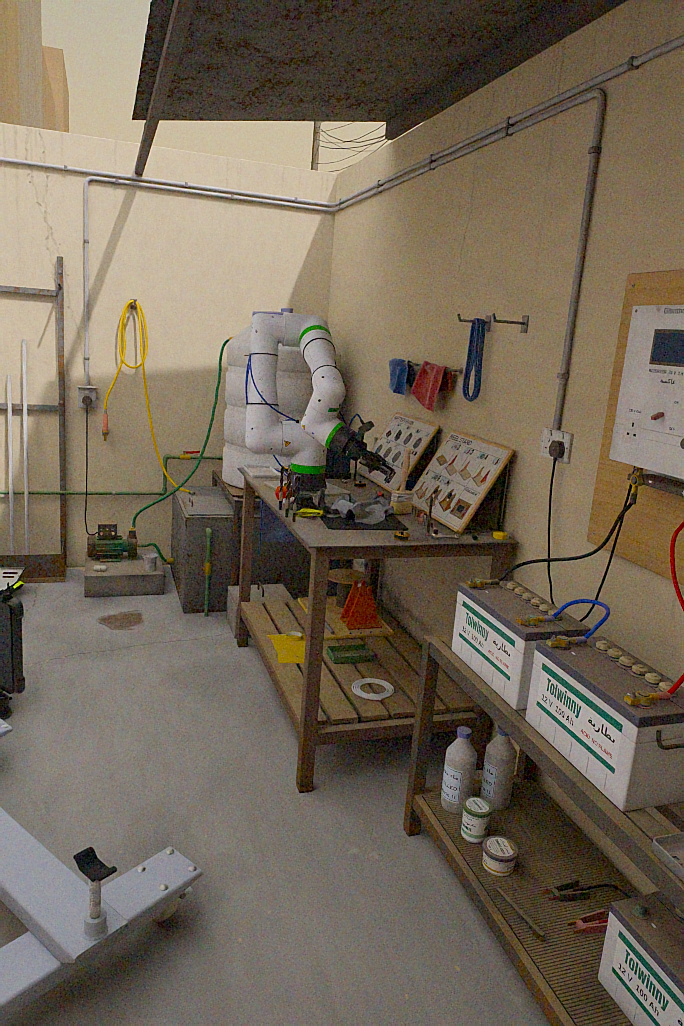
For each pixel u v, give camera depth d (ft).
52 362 12.883
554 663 4.969
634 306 5.406
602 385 6.448
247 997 5.241
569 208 6.899
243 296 13.628
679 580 5.513
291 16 6.678
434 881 6.510
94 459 13.492
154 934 5.716
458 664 6.163
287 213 13.520
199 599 12.081
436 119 9.621
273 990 5.312
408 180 10.494
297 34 7.165
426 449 9.920
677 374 5.004
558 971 5.084
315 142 42.996
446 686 8.622
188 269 13.217
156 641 10.934
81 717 8.713
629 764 4.268
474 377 8.341
